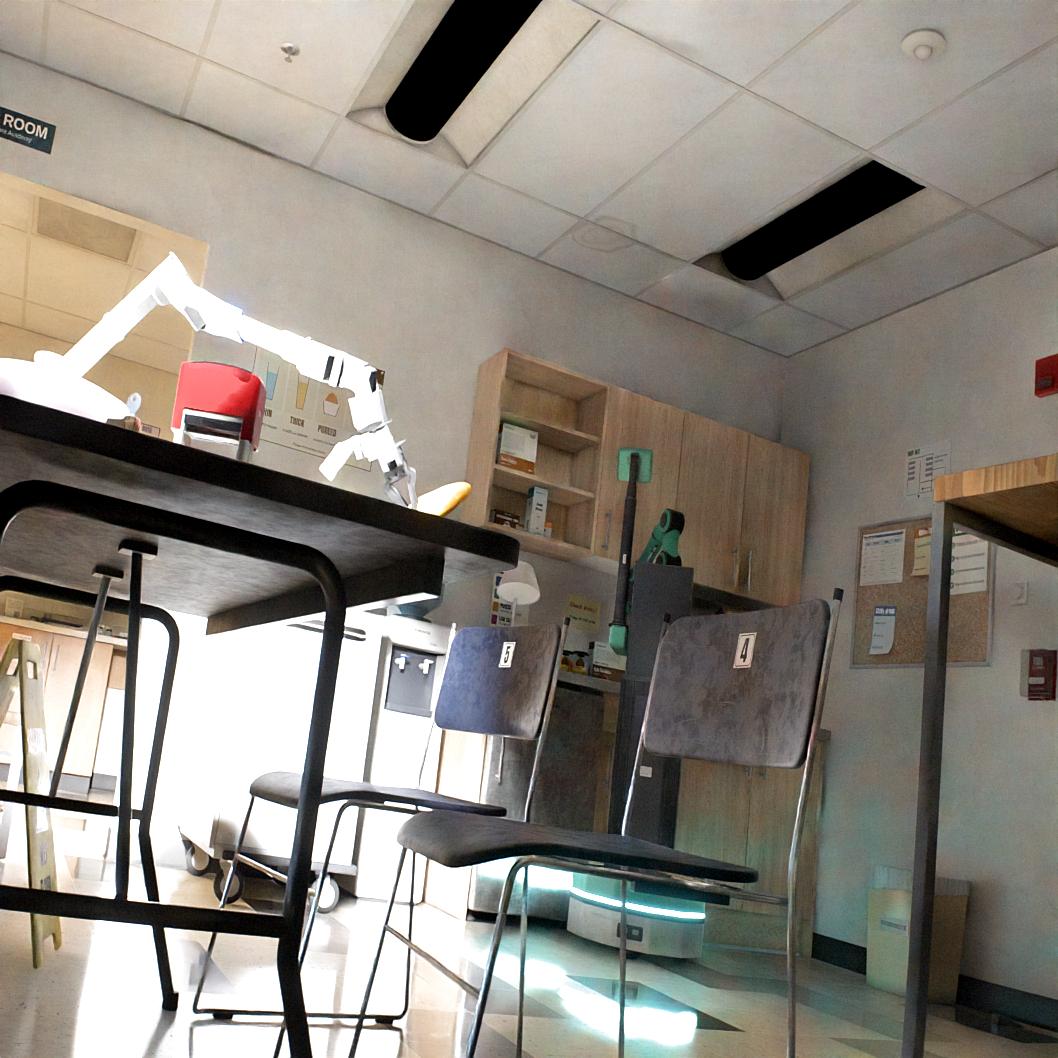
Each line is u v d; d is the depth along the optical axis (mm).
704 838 4989
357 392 1710
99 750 7954
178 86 4583
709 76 3953
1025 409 4644
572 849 1402
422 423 5197
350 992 2794
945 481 1673
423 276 5274
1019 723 4406
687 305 5780
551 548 5191
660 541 4757
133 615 1502
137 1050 1995
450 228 5363
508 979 3341
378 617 4119
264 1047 2170
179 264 1708
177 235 4808
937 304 5225
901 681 5030
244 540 1274
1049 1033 3936
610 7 3691
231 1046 2136
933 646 1639
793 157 4348
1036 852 4226
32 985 2294
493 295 5434
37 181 4536
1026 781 4327
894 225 4809
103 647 7468
